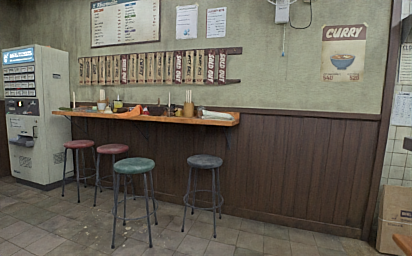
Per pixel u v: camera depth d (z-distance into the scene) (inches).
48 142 81.63
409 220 50.93
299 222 64.02
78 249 51.33
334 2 54.00
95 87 84.89
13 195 77.88
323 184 60.97
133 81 76.87
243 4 61.93
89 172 92.04
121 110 72.19
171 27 70.57
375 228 57.36
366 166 56.41
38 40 93.31
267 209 67.40
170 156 76.97
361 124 55.67
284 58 60.15
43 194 80.67
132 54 76.27
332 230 61.01
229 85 66.54
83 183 93.60
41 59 76.32
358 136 56.23
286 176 64.14
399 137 52.88
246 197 69.29
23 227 58.44
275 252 53.44
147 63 74.19
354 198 58.40
